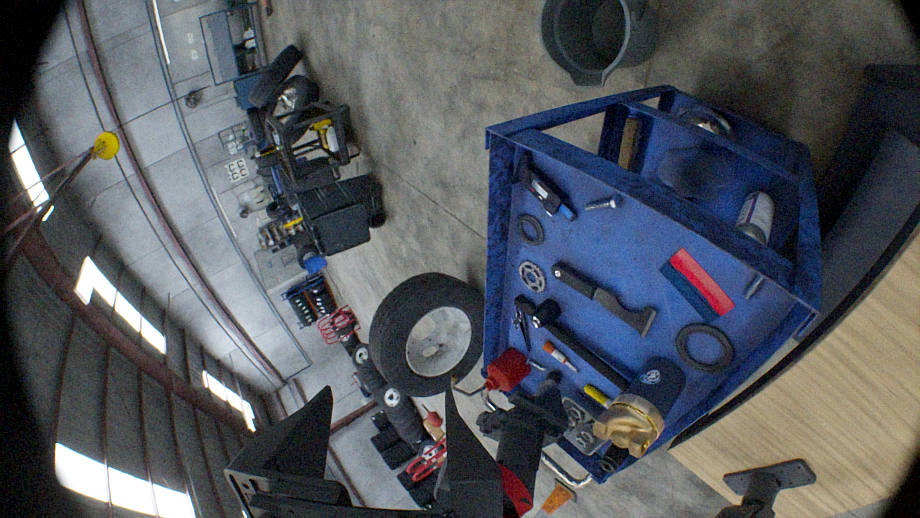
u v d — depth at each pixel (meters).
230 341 13.440
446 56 1.725
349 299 10.551
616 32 0.973
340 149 3.274
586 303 0.537
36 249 3.296
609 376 0.526
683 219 0.300
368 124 3.000
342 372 18.674
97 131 5.767
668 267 0.379
